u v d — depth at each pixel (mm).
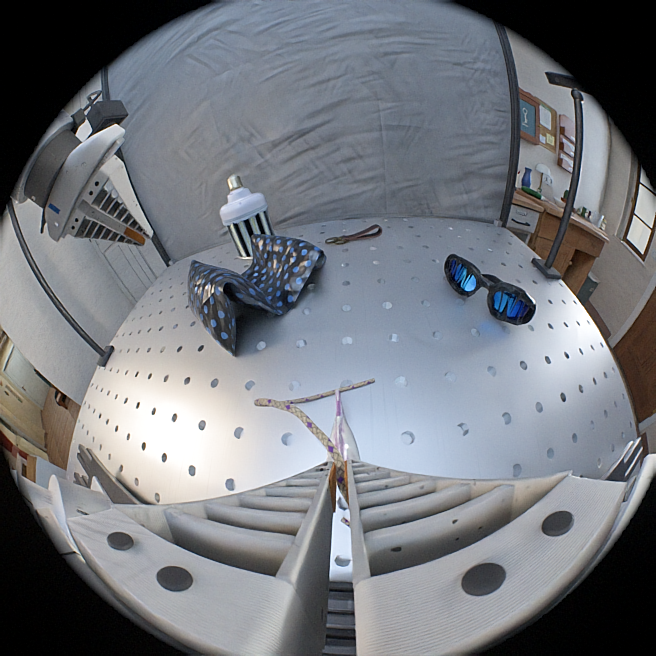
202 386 203
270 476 136
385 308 240
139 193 322
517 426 121
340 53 123
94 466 89
